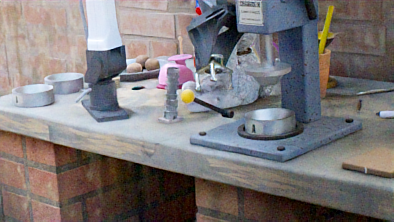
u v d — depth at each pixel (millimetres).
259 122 1820
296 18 1825
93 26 2177
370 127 1863
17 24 3456
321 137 1781
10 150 2434
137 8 2939
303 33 1853
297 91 1888
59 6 3244
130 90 2423
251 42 2129
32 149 2356
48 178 2322
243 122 1951
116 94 2394
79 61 3208
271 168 1706
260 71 1809
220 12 1875
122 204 2429
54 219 2334
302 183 1650
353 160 1632
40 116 2254
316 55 1881
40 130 2256
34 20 3365
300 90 1881
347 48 2335
